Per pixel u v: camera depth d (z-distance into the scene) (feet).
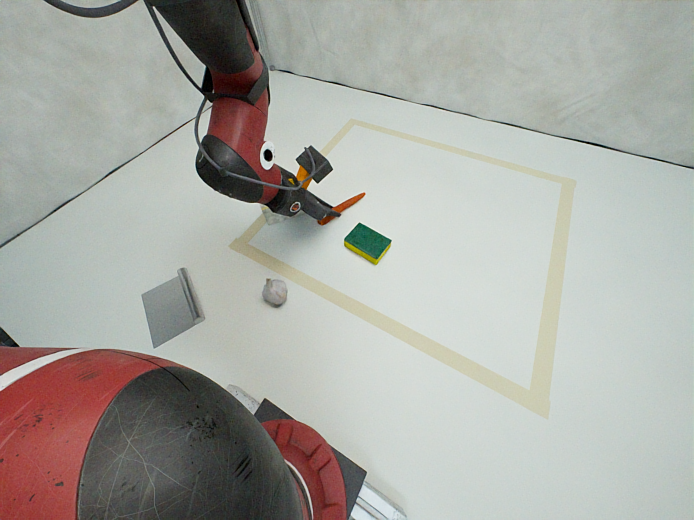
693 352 1.616
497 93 2.809
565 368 1.596
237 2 0.867
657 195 2.320
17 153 2.179
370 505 1.204
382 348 1.703
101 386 0.408
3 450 0.326
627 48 2.143
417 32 2.767
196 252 2.184
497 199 2.371
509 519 1.251
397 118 3.147
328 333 1.771
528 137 2.845
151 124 2.964
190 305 1.846
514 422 1.458
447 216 2.286
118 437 0.362
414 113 3.192
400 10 2.716
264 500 0.435
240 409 0.507
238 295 1.953
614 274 1.922
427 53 2.855
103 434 0.359
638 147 2.571
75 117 2.405
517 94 2.750
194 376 0.507
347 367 1.649
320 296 1.921
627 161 2.575
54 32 2.086
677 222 2.153
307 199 1.802
